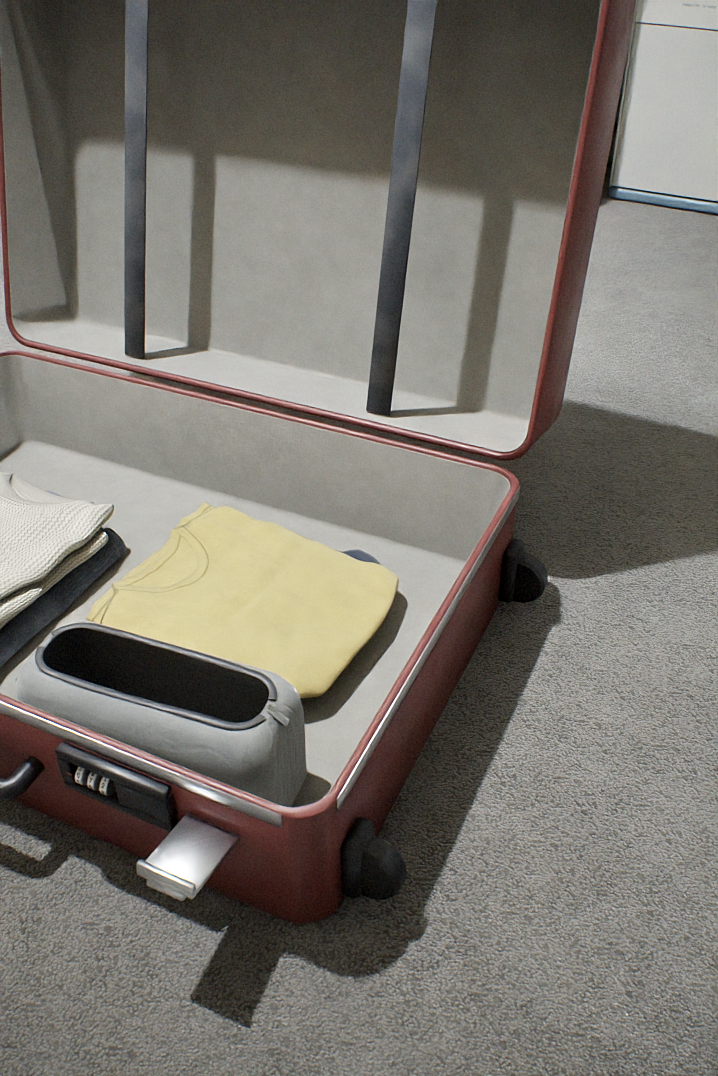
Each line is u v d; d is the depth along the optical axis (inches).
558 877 32.77
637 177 84.78
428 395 47.29
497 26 39.91
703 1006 29.15
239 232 48.24
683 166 82.62
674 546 47.10
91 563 44.04
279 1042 28.36
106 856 33.39
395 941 30.94
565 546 47.09
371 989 29.67
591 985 29.73
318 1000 29.38
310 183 45.79
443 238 44.17
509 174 41.94
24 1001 29.25
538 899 32.12
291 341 49.28
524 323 44.07
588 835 34.10
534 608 43.56
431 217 44.04
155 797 29.21
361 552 44.85
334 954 30.58
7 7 44.35
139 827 31.80
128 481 50.57
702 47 76.85
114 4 46.48
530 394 45.17
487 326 44.83
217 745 30.41
